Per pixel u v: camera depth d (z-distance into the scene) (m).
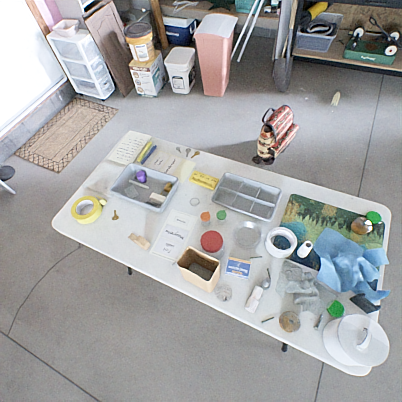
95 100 2.700
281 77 2.409
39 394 1.367
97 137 2.394
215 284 0.844
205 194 1.059
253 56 2.876
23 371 1.431
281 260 0.887
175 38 3.082
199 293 0.853
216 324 1.471
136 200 1.000
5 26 1.994
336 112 2.292
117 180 1.065
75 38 2.183
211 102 2.517
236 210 0.979
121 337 1.479
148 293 1.597
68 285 1.669
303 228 0.939
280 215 0.978
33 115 2.431
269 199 1.016
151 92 2.585
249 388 1.302
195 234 0.967
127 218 1.031
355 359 0.626
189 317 1.503
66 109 2.649
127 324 1.513
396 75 2.264
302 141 2.147
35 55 2.265
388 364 1.304
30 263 1.775
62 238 1.858
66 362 1.436
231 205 0.993
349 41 2.388
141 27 2.242
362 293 0.737
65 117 2.579
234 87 2.610
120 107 2.601
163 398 1.312
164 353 1.417
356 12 2.532
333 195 1.004
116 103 2.642
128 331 1.492
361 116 2.239
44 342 1.501
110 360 1.422
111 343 1.467
